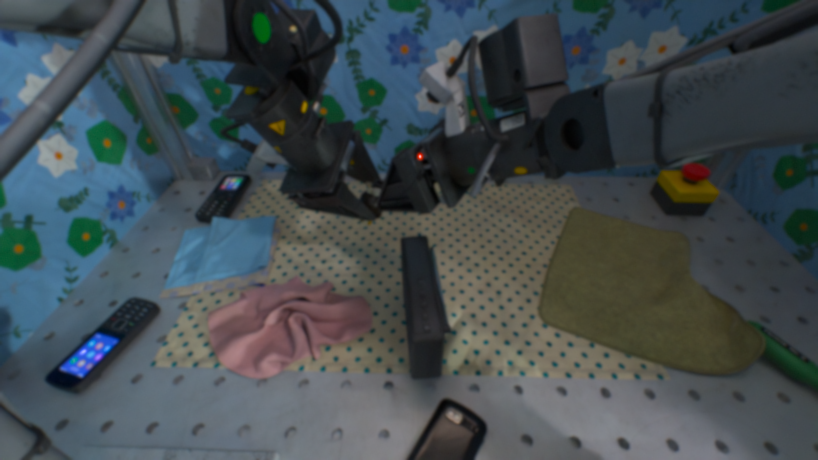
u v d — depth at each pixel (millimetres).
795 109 142
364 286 527
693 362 435
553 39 298
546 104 300
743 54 156
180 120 685
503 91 317
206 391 414
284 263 561
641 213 651
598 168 242
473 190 316
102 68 565
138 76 591
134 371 432
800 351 449
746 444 372
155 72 623
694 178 610
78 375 416
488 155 310
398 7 548
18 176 452
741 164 666
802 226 556
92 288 527
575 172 263
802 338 462
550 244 591
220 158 739
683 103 179
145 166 655
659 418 391
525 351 449
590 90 232
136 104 624
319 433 381
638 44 572
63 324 481
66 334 470
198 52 241
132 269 554
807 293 516
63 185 508
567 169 269
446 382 421
